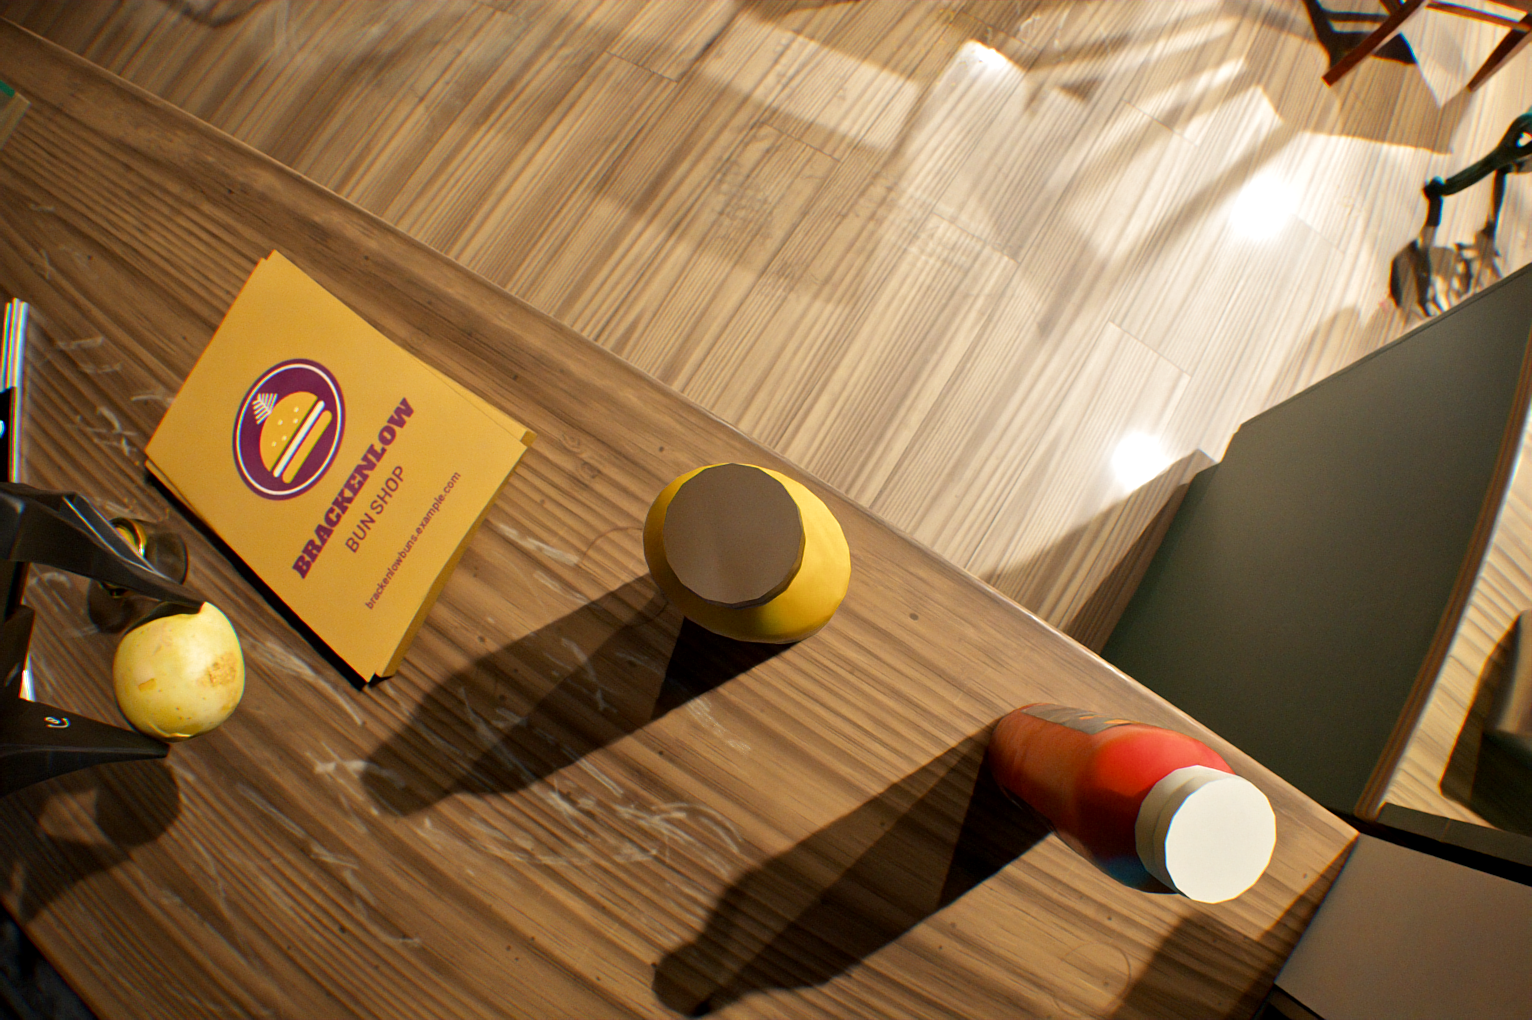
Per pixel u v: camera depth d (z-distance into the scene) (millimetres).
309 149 1561
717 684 549
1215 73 1546
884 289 1513
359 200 1547
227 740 550
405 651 551
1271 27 1558
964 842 539
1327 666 725
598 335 1513
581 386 565
